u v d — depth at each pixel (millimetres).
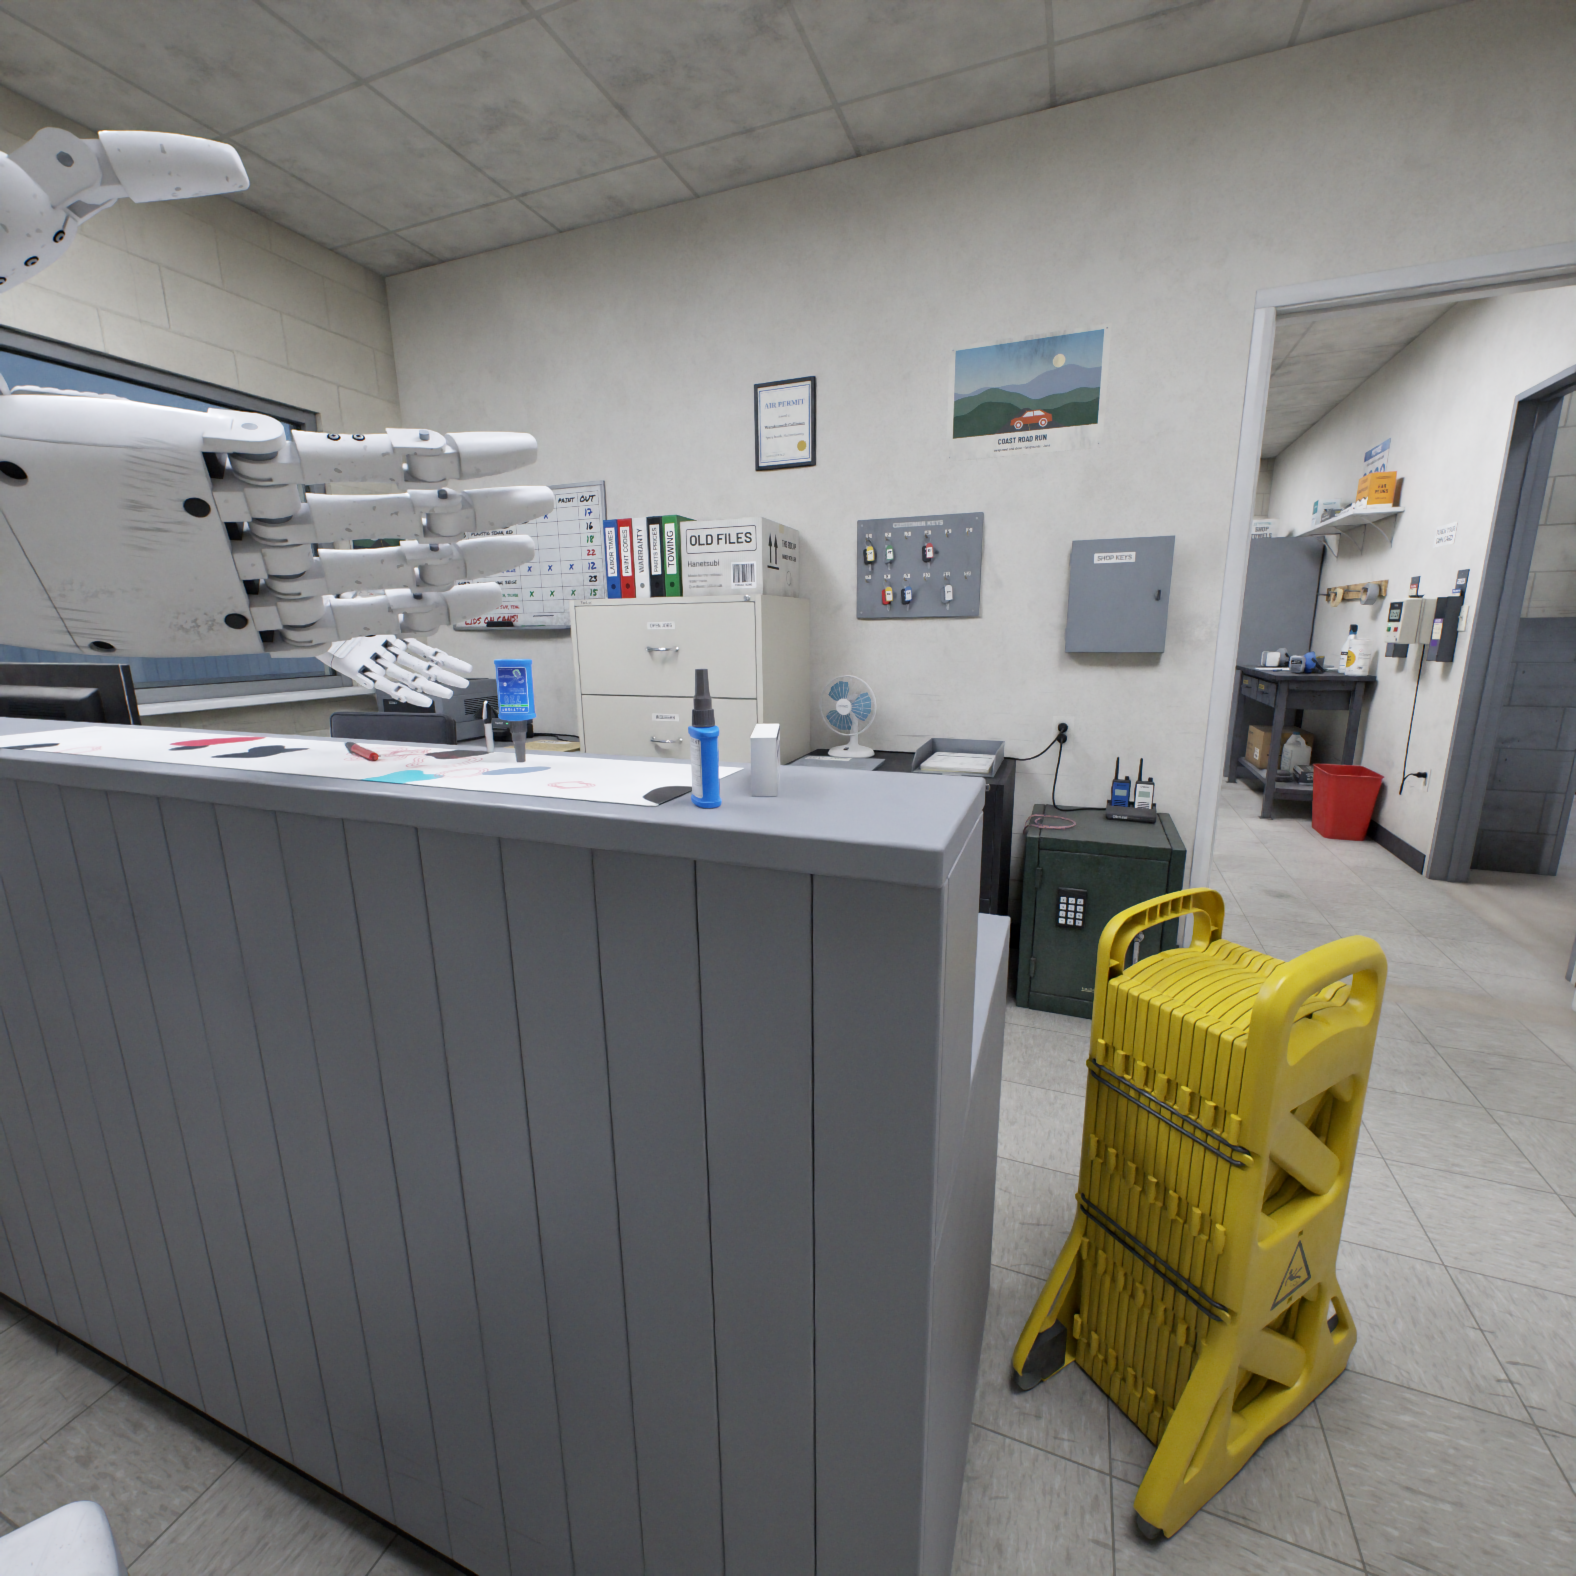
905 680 2712
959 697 2652
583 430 2990
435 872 661
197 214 2520
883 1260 567
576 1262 700
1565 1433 1096
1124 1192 1076
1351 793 4015
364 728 2187
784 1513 665
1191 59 2012
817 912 526
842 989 531
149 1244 1024
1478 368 3333
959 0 1814
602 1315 702
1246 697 5632
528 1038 661
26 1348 1255
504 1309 756
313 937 746
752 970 556
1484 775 3295
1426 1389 1161
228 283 2624
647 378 2842
